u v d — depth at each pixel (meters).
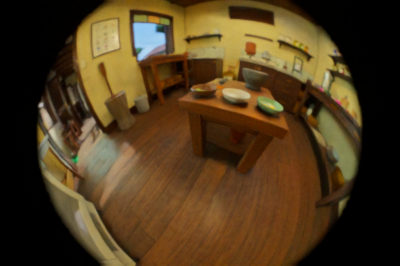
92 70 0.460
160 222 0.402
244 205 0.475
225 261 0.167
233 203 0.500
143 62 1.027
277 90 1.235
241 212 0.442
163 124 1.161
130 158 0.779
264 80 0.489
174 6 0.663
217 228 0.380
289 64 1.001
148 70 1.379
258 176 0.620
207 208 0.492
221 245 0.279
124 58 0.835
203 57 1.495
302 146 0.754
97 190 0.441
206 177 0.663
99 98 0.767
